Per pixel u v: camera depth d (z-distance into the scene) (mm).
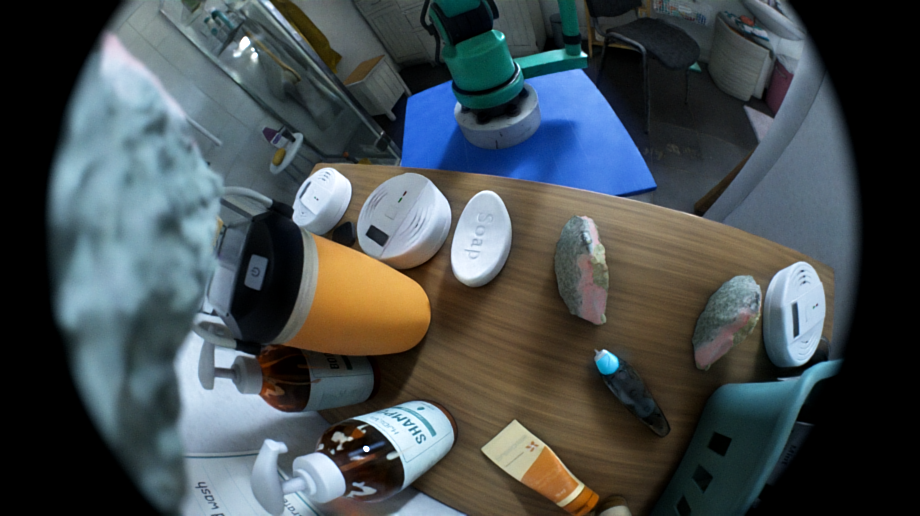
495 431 182
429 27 247
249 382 120
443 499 160
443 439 162
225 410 147
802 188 134
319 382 165
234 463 91
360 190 370
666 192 905
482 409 196
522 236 249
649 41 695
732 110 816
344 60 1679
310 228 343
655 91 1102
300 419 219
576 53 299
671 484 81
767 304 104
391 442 120
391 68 1640
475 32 245
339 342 142
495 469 164
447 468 177
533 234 245
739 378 101
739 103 793
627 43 755
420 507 146
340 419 236
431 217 253
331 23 1415
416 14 1464
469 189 294
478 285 229
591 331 190
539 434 168
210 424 113
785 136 167
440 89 526
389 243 261
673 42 658
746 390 68
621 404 152
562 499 112
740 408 61
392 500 146
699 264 165
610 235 214
